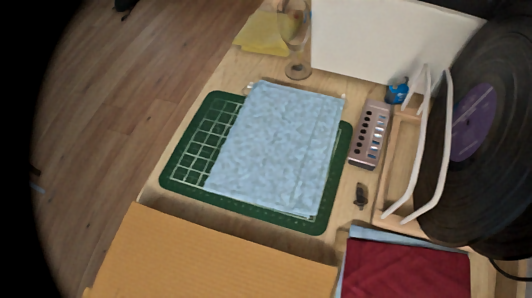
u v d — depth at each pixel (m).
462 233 0.235
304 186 0.396
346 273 0.338
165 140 1.475
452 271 0.340
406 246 0.355
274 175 0.397
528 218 0.223
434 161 0.352
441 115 0.375
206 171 0.416
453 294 0.327
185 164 0.421
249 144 0.421
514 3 0.237
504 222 0.183
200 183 0.407
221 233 0.351
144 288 0.316
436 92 0.463
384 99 0.489
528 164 0.175
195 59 1.769
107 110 1.574
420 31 0.367
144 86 1.661
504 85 0.232
